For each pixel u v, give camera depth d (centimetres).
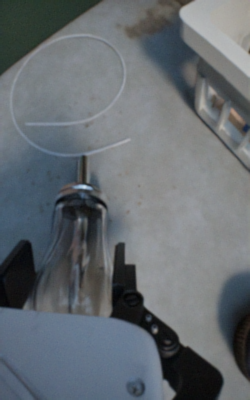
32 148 25.1
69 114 26.4
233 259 20.5
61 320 7.6
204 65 19.6
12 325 7.3
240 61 15.1
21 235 22.0
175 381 8.3
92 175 23.8
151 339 7.3
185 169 23.6
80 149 24.8
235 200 22.3
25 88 28.1
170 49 29.4
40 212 22.7
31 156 24.8
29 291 14.8
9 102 27.5
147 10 32.3
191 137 24.8
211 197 22.5
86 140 25.2
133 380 6.0
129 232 21.7
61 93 27.5
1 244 21.7
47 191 23.4
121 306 10.1
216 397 7.1
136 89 27.3
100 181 23.5
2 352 6.3
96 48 29.9
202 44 16.5
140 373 6.0
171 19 31.6
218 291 19.6
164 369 8.8
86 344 6.8
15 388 5.4
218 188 22.8
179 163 23.8
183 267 20.4
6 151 25.2
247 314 18.7
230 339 18.3
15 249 13.8
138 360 6.4
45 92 27.7
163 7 32.6
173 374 8.4
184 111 26.0
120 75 28.1
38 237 21.8
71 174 23.9
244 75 14.9
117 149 24.7
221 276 20.0
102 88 27.5
